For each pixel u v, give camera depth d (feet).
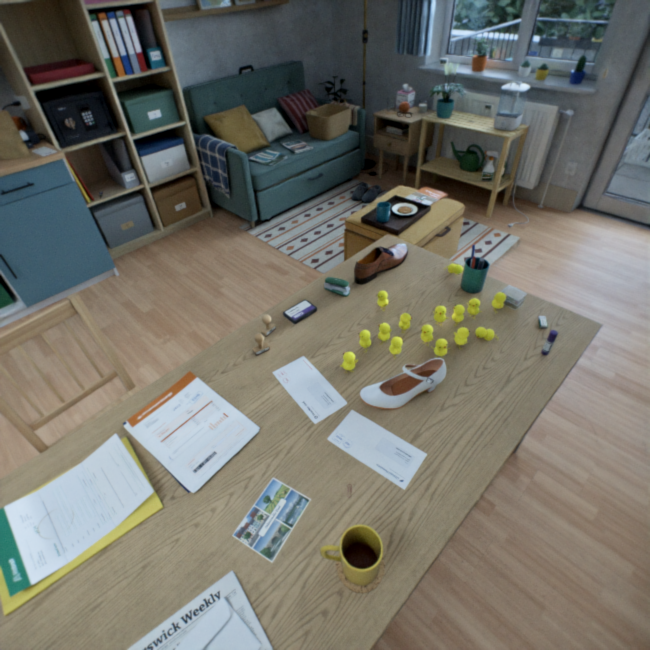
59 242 8.260
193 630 2.429
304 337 4.265
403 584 2.590
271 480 3.131
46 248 8.141
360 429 3.424
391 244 5.501
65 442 3.462
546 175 10.691
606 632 4.303
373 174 12.936
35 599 2.619
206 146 10.051
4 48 7.160
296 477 3.143
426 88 11.767
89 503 3.042
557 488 5.435
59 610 2.569
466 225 10.459
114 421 3.597
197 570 2.700
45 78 7.654
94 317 8.448
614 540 4.944
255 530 2.867
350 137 11.647
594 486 5.434
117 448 3.299
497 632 4.342
